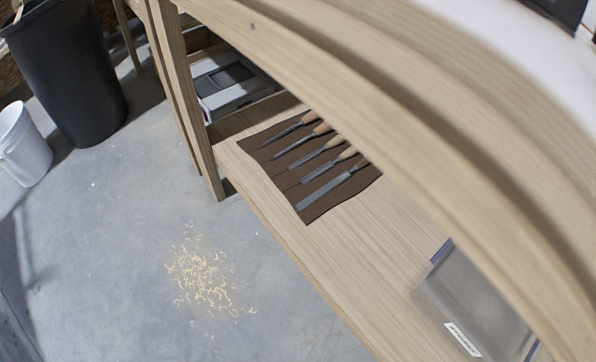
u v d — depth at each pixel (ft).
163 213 3.322
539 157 0.231
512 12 0.324
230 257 3.080
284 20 0.609
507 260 0.429
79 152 3.797
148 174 3.630
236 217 3.358
